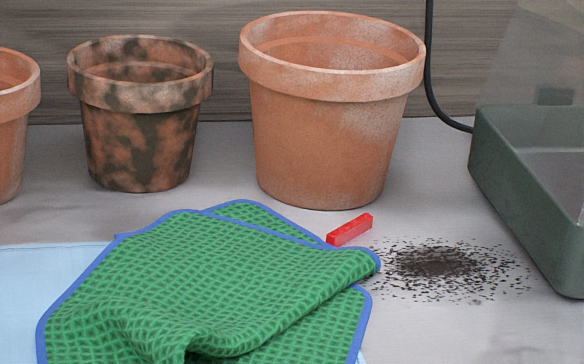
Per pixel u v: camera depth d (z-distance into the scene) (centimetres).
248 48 83.2
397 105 84.8
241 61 84.9
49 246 79.2
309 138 83.6
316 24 92.3
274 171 86.8
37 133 96.1
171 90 82.8
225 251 78.7
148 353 64.3
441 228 86.0
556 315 76.0
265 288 74.6
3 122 80.6
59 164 91.1
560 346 72.7
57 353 67.4
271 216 85.1
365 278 78.5
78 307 71.2
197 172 91.6
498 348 72.0
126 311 67.1
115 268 75.1
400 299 76.4
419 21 100.9
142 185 87.1
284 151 85.1
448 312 75.4
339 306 74.4
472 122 105.2
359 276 76.8
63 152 93.2
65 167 90.7
